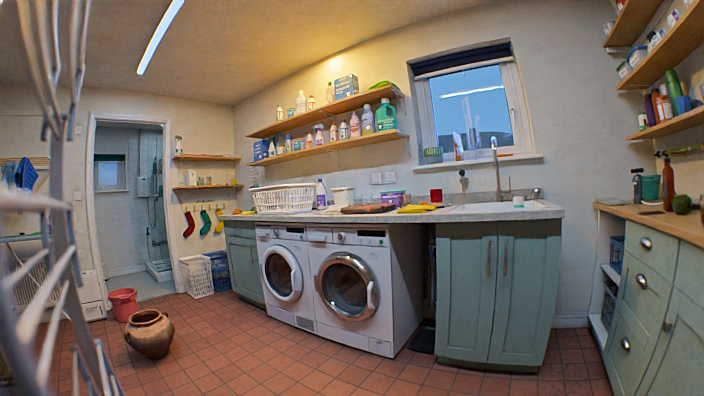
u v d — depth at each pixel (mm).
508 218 928
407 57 1779
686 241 259
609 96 965
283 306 1859
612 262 922
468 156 1707
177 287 2441
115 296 1657
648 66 538
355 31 1837
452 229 1120
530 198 1303
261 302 2047
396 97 1828
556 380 771
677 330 218
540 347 847
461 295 1101
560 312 1200
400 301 1409
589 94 1053
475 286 1060
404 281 1464
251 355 1399
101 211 2682
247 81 2536
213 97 2783
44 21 580
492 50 1469
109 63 1422
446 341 1134
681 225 295
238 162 3157
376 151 1988
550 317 836
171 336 1255
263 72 2391
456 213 1067
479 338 1030
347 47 2090
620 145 957
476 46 1508
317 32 1810
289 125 2380
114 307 1521
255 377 1172
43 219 300
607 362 598
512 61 1442
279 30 1712
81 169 1606
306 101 2219
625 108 902
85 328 358
